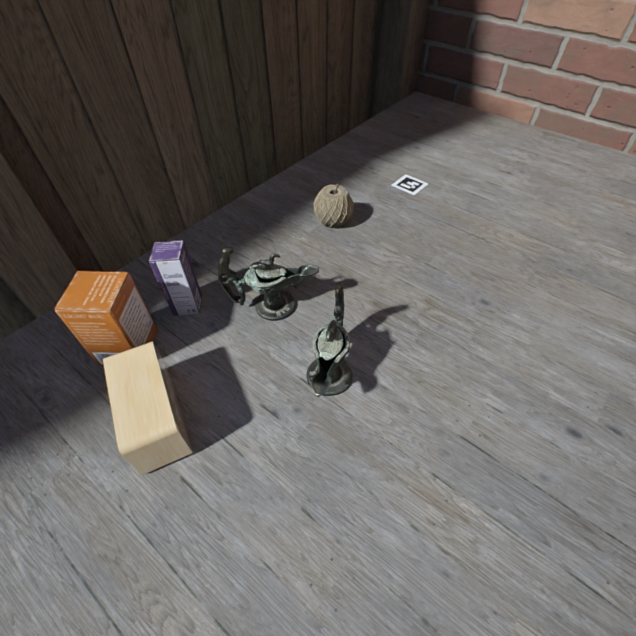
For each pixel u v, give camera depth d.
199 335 0.558
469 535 0.397
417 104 1.049
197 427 0.471
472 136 0.935
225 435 0.464
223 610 0.358
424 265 0.650
